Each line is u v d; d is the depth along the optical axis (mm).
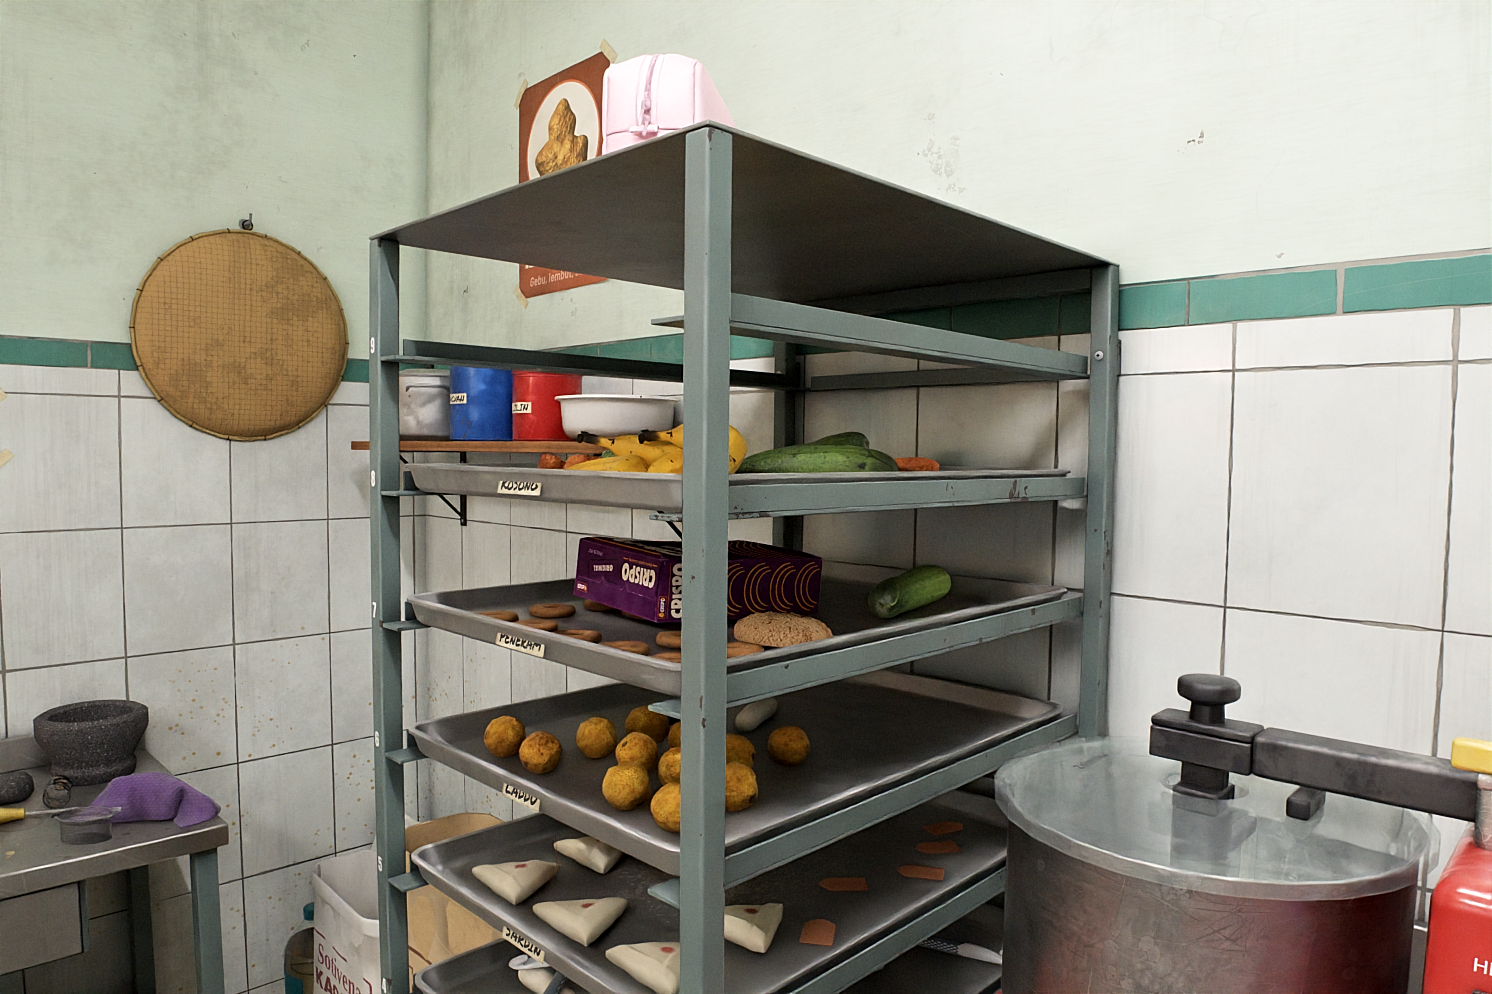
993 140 1187
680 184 762
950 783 907
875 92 1310
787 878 1004
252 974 1997
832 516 1387
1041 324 1151
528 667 1957
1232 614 1007
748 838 729
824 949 858
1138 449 1073
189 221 1853
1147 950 570
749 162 701
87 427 1746
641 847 722
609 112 894
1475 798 546
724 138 629
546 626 904
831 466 933
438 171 2163
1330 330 933
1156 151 1047
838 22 1351
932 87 1246
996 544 1203
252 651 1979
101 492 1768
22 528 1679
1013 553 1187
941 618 896
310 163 2015
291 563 2029
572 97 1796
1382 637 908
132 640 1816
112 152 1750
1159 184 1046
